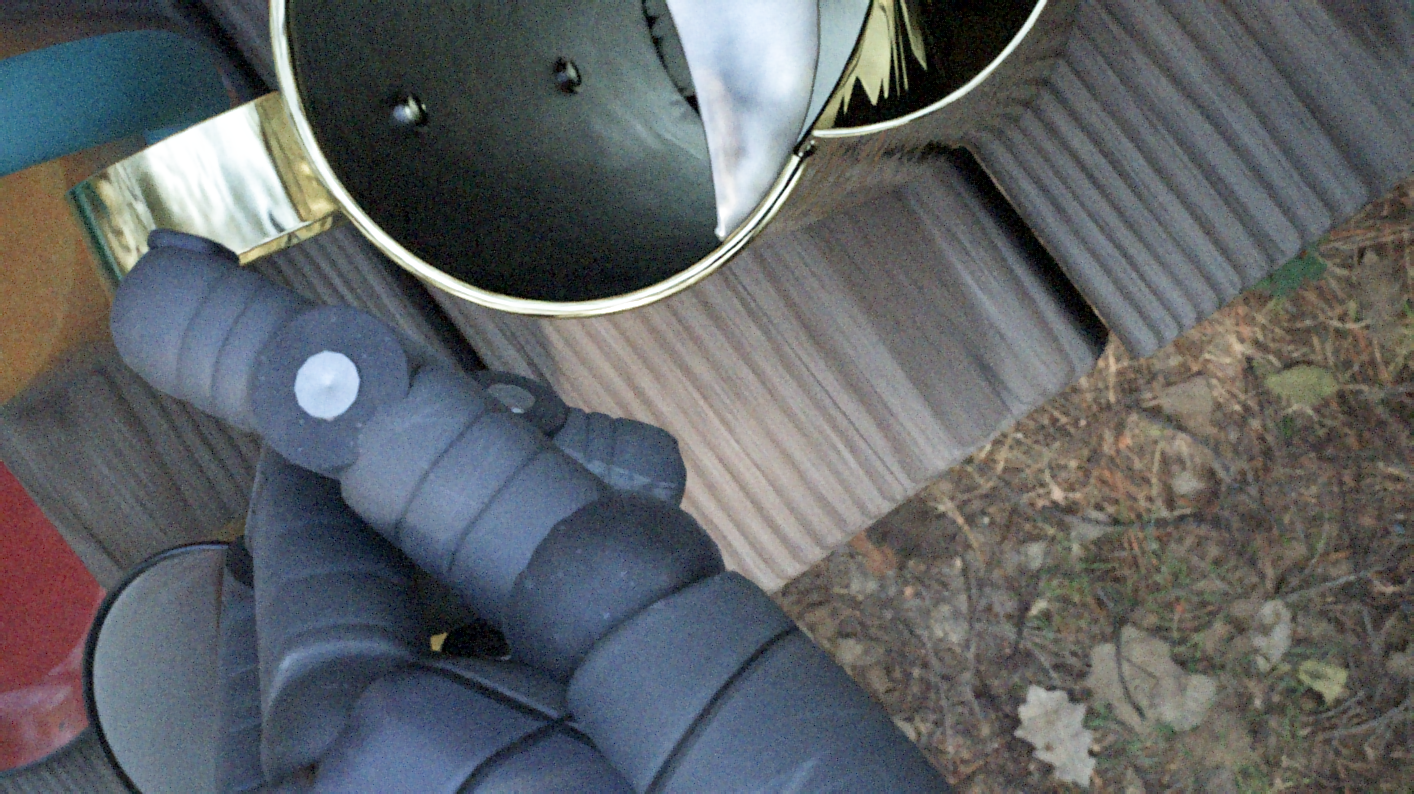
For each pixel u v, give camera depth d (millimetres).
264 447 247
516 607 213
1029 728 1404
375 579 225
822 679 206
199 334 227
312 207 393
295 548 229
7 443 678
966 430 598
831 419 607
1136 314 579
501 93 462
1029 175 578
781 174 347
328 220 467
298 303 228
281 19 362
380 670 213
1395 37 547
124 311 230
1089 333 593
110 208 398
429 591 269
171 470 665
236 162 390
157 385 234
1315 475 1323
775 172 347
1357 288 1289
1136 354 583
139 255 398
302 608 220
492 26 468
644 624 206
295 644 215
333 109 377
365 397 221
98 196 399
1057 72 570
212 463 661
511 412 227
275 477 241
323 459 221
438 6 435
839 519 613
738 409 614
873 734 203
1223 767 1378
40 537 1038
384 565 228
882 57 358
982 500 1381
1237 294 573
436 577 221
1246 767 1375
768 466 615
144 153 391
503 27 475
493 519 214
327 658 215
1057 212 578
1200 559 1352
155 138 568
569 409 271
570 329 621
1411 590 1322
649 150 531
